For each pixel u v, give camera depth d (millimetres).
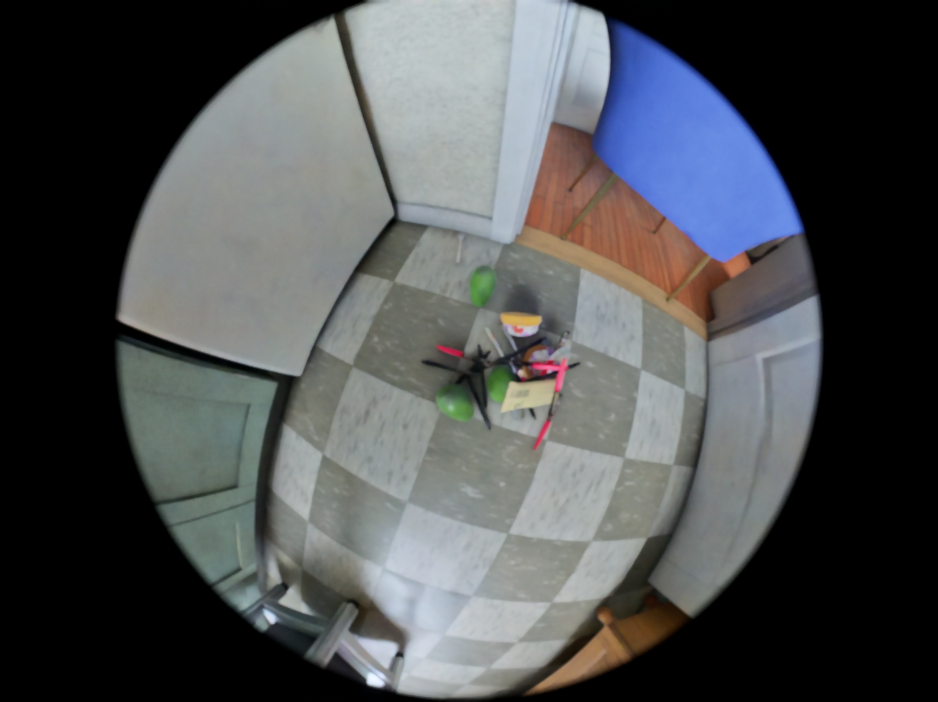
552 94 169
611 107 189
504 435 402
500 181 357
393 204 516
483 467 382
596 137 294
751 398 211
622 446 382
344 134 219
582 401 419
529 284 504
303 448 378
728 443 246
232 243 144
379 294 497
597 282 512
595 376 435
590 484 360
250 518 203
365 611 220
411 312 481
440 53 114
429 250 536
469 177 382
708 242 216
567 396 423
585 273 519
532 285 503
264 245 201
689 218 215
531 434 401
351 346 456
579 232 570
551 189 644
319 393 421
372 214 428
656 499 324
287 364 329
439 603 256
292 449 374
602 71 421
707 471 279
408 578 284
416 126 272
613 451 380
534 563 300
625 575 246
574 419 408
